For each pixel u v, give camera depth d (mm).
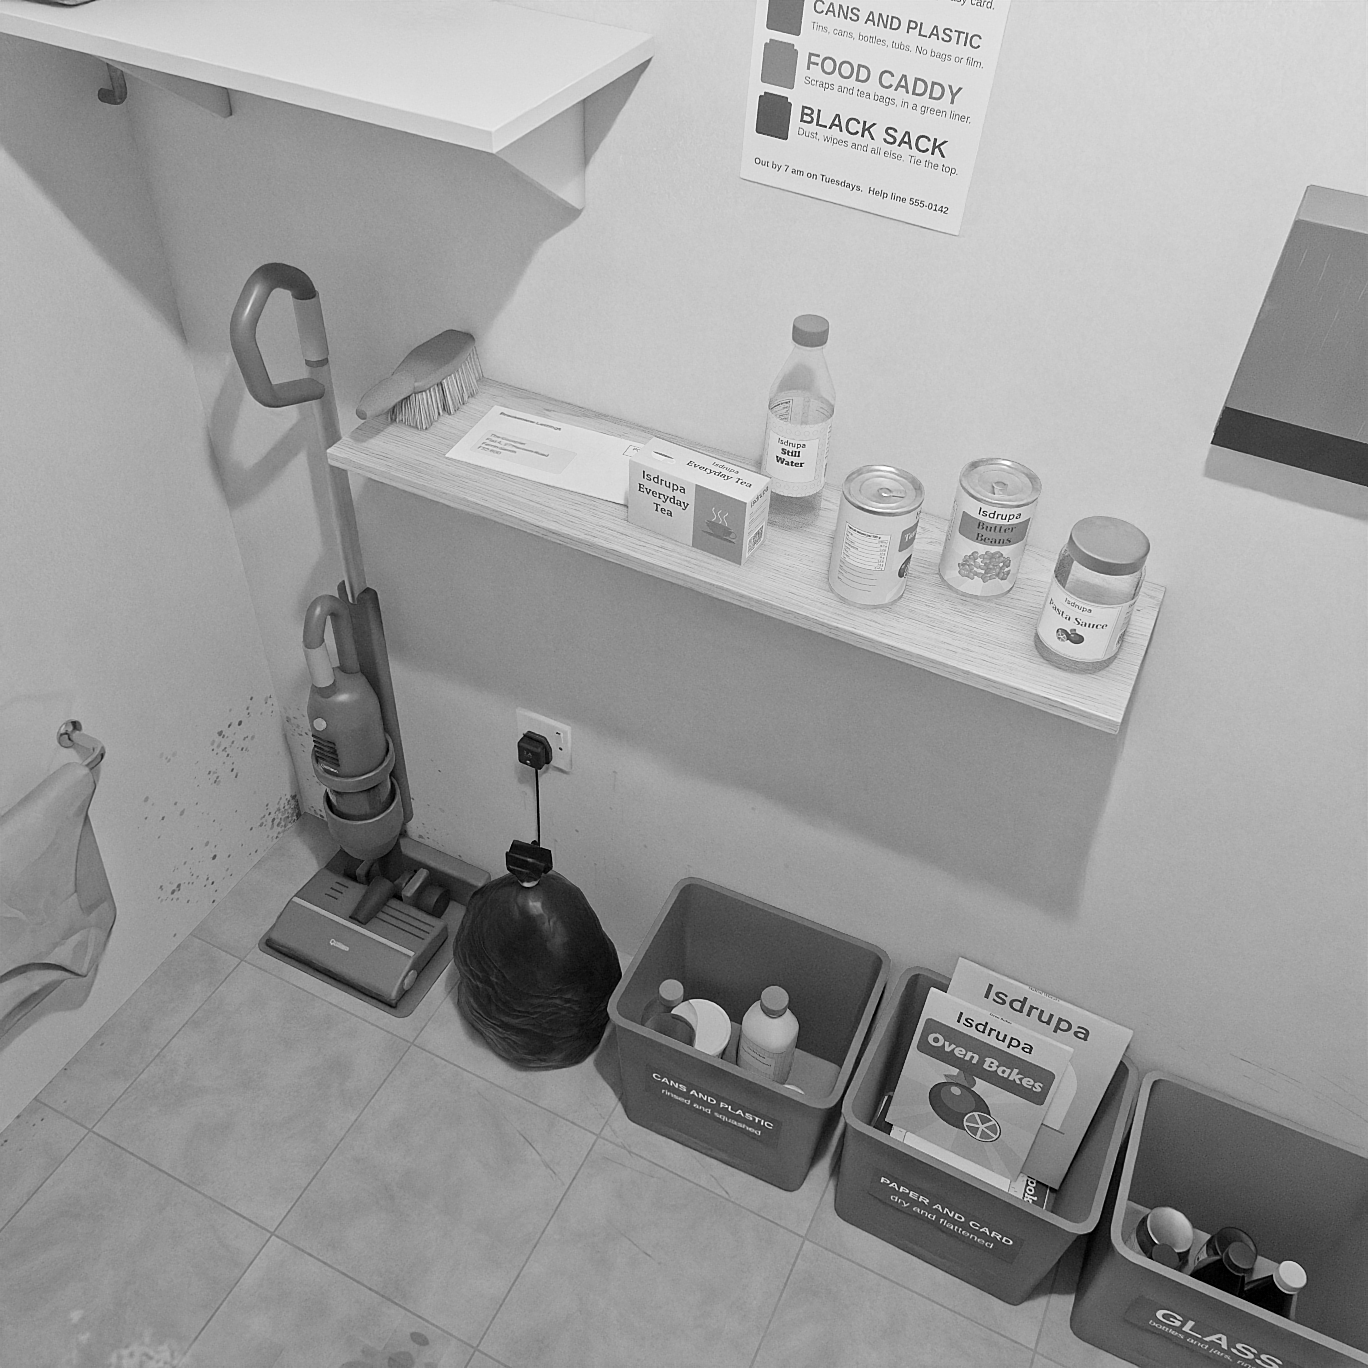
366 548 1750
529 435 1372
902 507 1126
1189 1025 1608
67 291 1458
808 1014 1924
